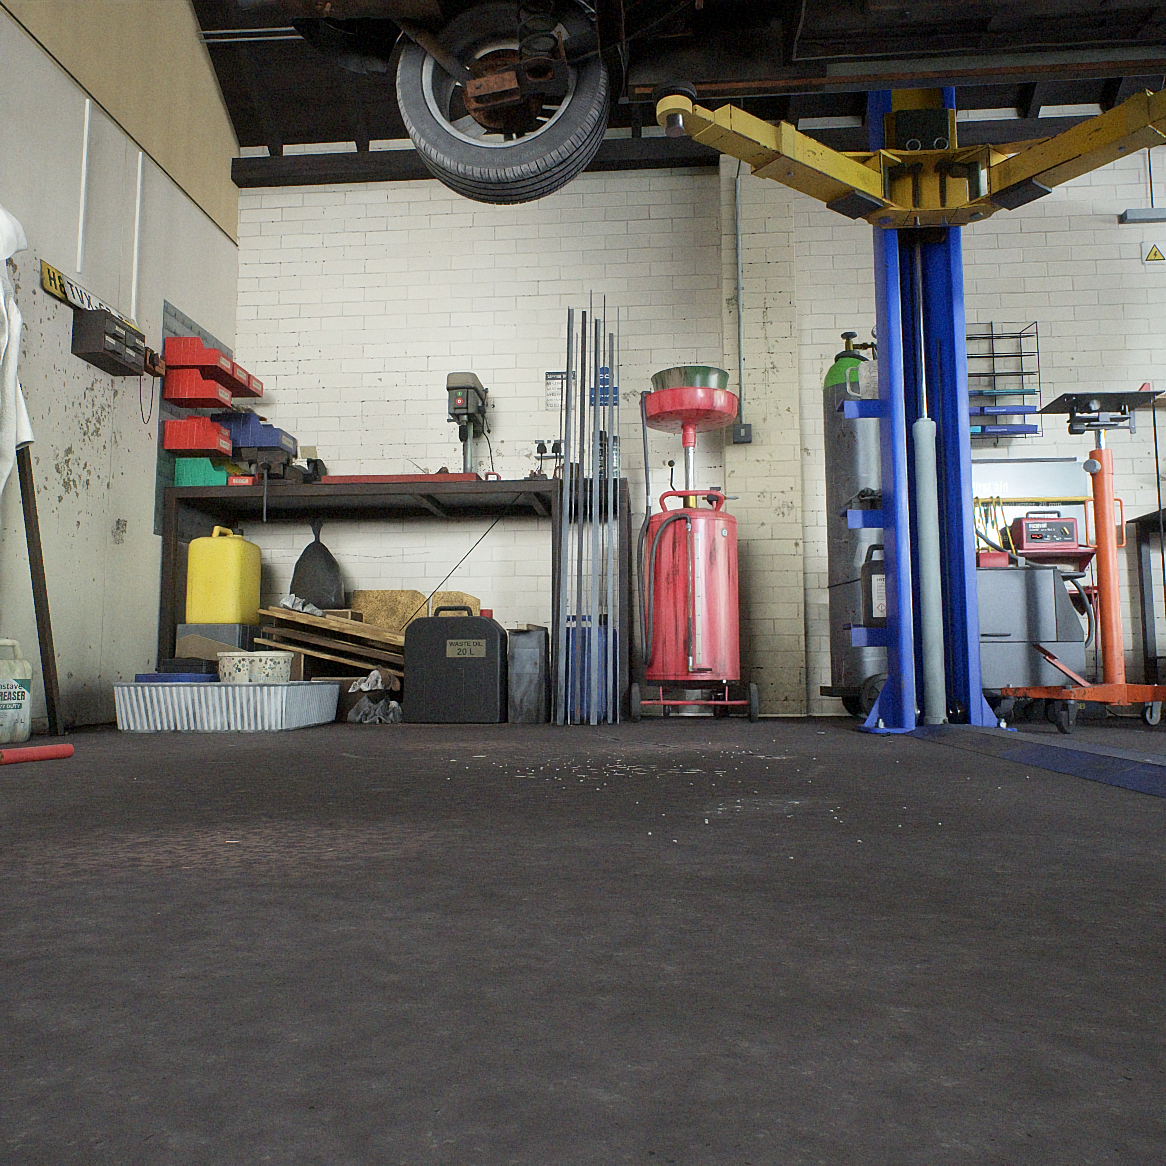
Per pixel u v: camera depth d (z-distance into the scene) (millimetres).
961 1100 430
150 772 1893
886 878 898
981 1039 501
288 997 569
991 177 3060
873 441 3947
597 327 4189
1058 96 4604
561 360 4721
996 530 4445
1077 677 3344
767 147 2793
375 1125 407
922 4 2303
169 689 3196
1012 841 1095
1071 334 4517
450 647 3792
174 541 4136
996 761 2101
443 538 4681
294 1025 523
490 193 2712
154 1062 473
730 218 4606
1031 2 2292
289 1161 377
